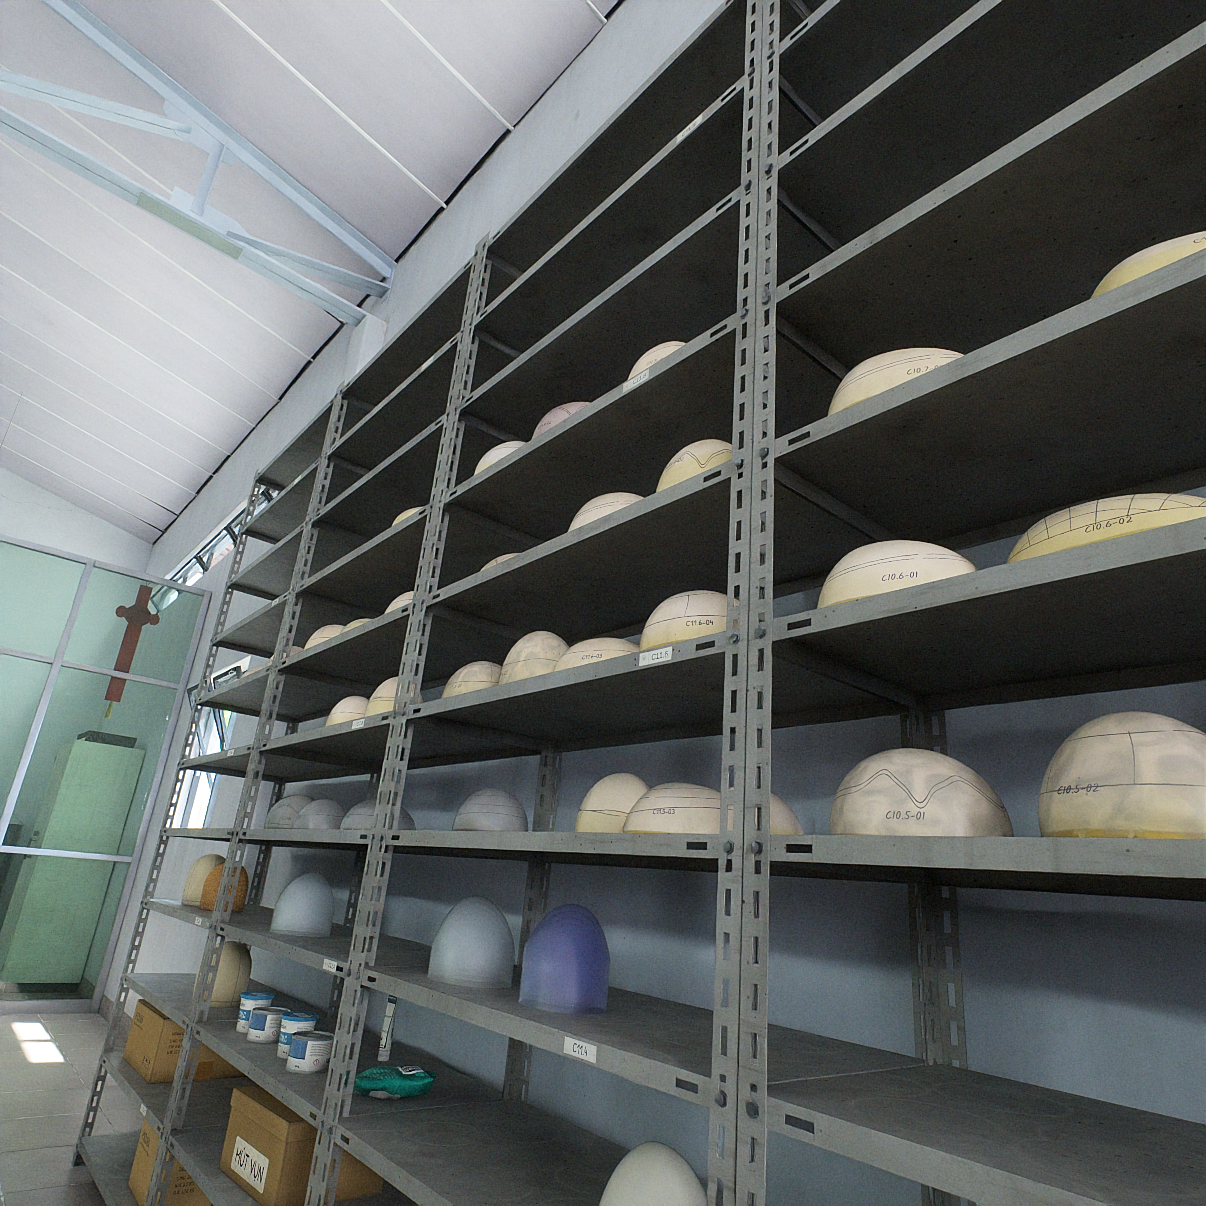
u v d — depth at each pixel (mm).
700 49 1695
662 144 1917
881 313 1250
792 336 1285
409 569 2492
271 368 6217
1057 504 1226
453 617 1952
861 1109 828
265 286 5452
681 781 1834
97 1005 5391
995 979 1211
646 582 1683
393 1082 1676
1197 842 627
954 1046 1130
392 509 2724
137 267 5624
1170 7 1050
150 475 8358
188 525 8344
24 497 9226
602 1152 1485
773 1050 1116
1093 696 1218
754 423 1165
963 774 876
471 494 1966
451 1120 1594
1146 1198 628
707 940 1648
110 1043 4594
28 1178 2684
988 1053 1190
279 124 4335
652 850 1081
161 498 8771
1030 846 720
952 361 933
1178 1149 785
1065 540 797
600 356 1842
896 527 1345
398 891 2702
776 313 1268
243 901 2856
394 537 2262
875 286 1197
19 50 4353
